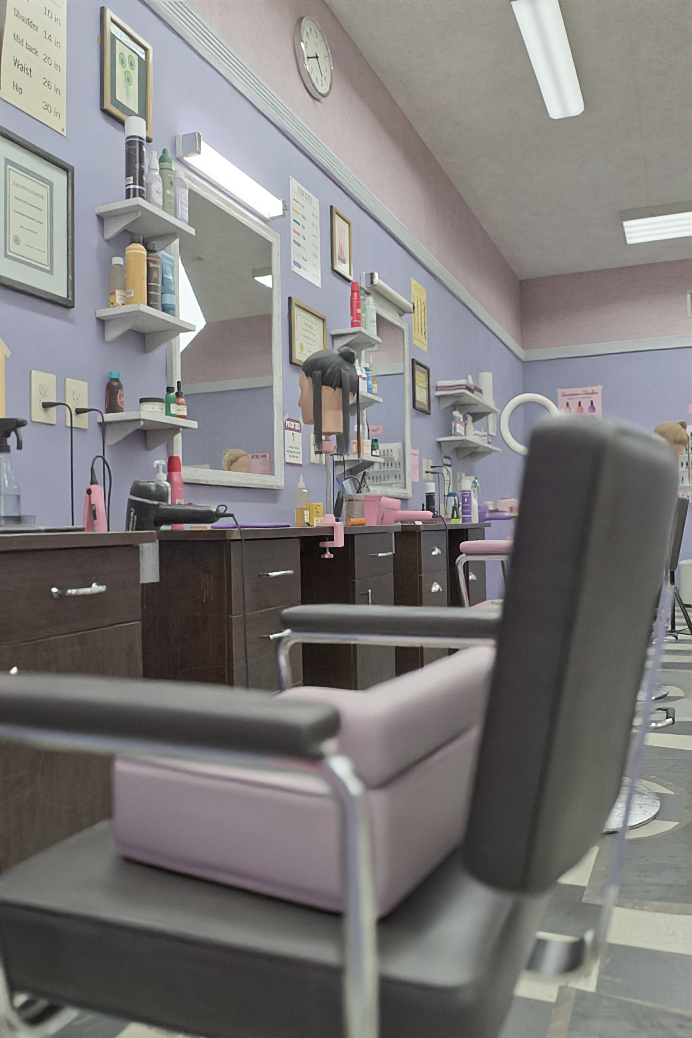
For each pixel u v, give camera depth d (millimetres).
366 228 4129
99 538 1529
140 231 2330
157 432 2367
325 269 3633
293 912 660
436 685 751
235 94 2914
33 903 697
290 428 3264
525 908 711
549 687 541
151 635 2136
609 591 554
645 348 7653
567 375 7963
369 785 647
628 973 1416
